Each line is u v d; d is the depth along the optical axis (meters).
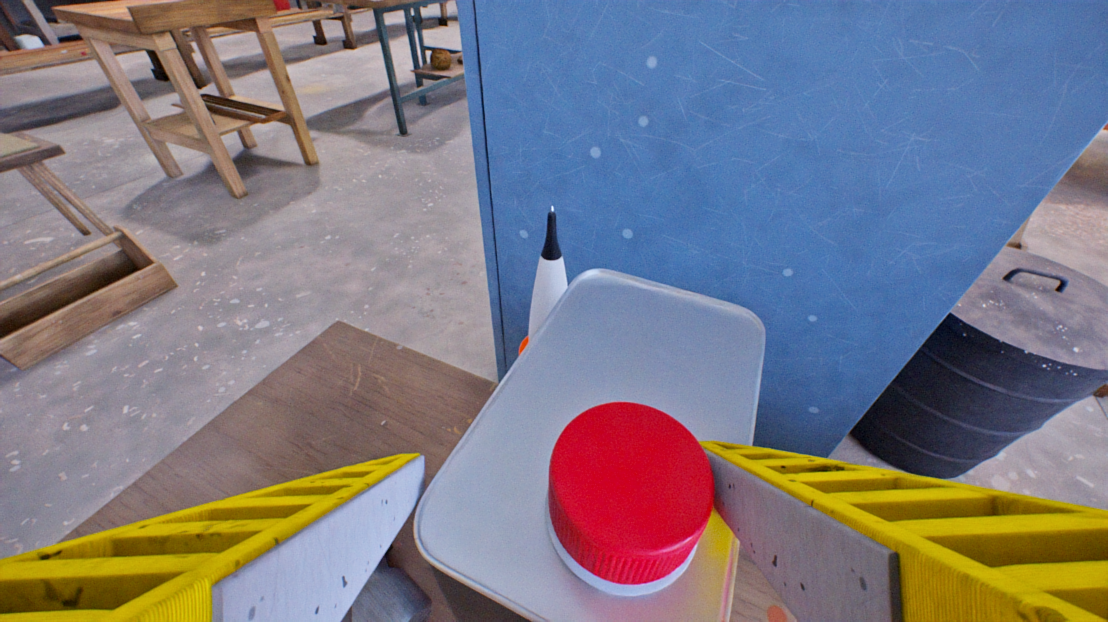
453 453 0.104
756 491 0.069
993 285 0.997
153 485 0.290
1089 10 0.231
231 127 2.244
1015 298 0.963
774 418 0.500
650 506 0.078
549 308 0.213
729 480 0.080
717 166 0.359
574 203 0.439
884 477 0.066
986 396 0.989
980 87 0.266
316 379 0.359
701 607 0.083
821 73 0.294
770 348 0.445
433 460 0.309
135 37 1.867
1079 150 0.264
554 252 0.198
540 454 0.106
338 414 0.335
